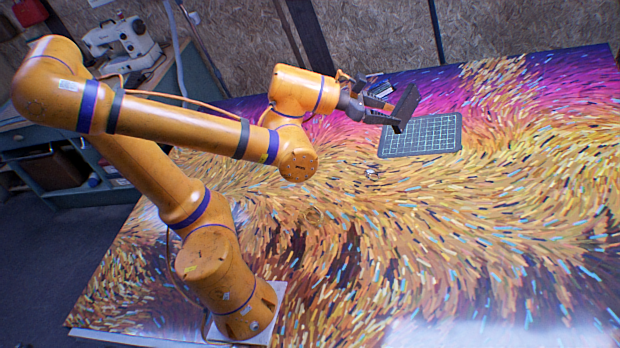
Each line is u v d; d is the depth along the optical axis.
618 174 1.264
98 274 1.724
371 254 1.368
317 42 2.677
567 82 1.611
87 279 2.862
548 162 1.385
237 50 2.841
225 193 1.818
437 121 1.695
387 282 1.280
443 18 2.413
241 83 3.020
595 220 1.189
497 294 1.142
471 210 1.358
